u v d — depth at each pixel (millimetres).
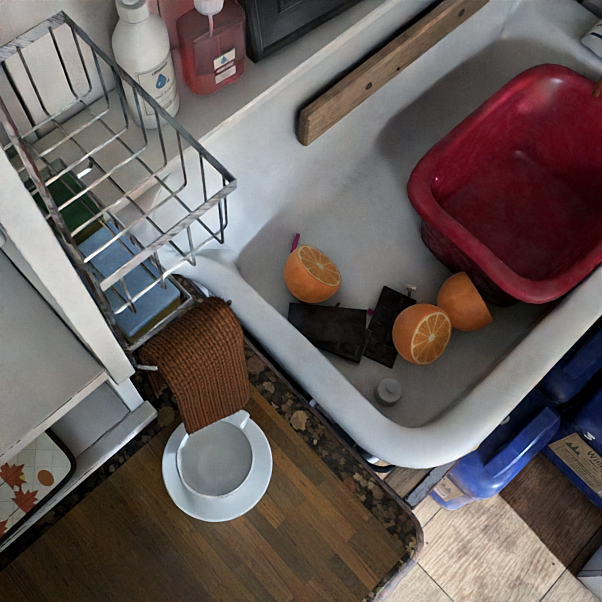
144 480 873
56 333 533
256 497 849
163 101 754
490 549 1722
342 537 856
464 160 1151
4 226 319
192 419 668
